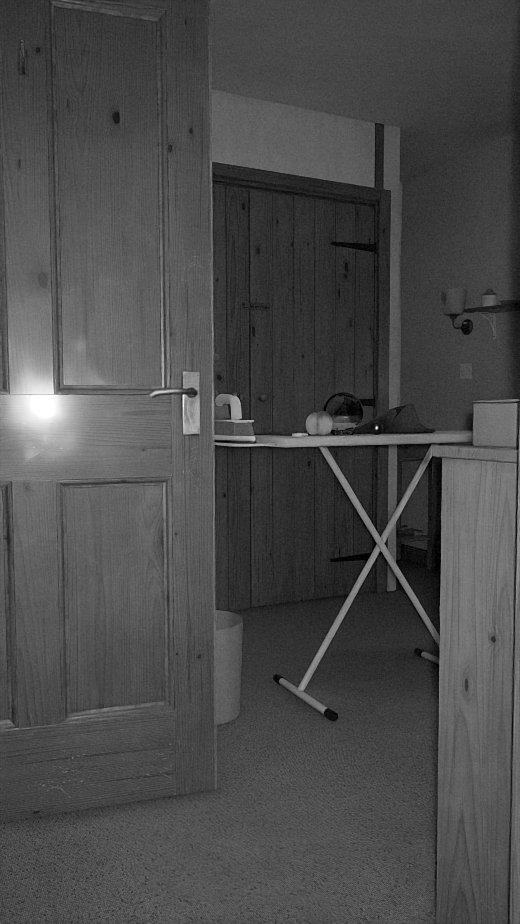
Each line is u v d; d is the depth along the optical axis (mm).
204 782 1833
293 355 3563
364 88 3300
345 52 2970
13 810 1705
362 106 3494
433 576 4244
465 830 1143
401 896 1448
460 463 1124
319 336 3616
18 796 1706
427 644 3008
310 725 2236
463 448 1100
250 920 1382
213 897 1447
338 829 1680
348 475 3743
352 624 3294
